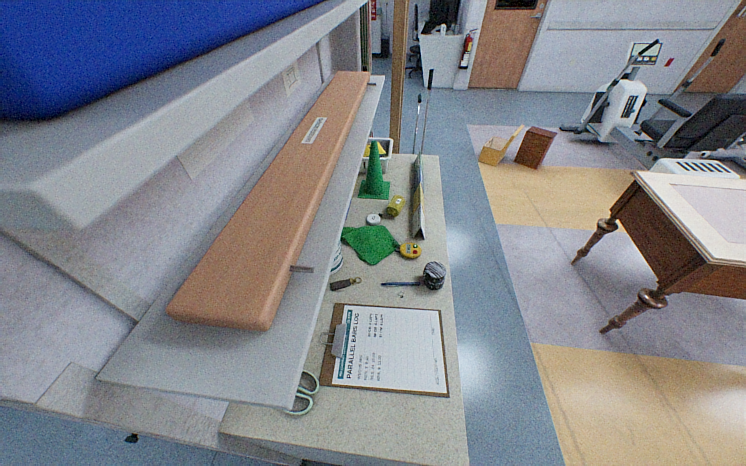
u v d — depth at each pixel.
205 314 0.340
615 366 1.503
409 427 0.585
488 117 3.879
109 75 0.122
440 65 4.567
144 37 0.136
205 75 0.151
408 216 1.067
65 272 0.287
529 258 2.052
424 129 2.208
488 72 4.556
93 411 0.332
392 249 0.933
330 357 0.688
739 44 3.918
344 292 0.827
